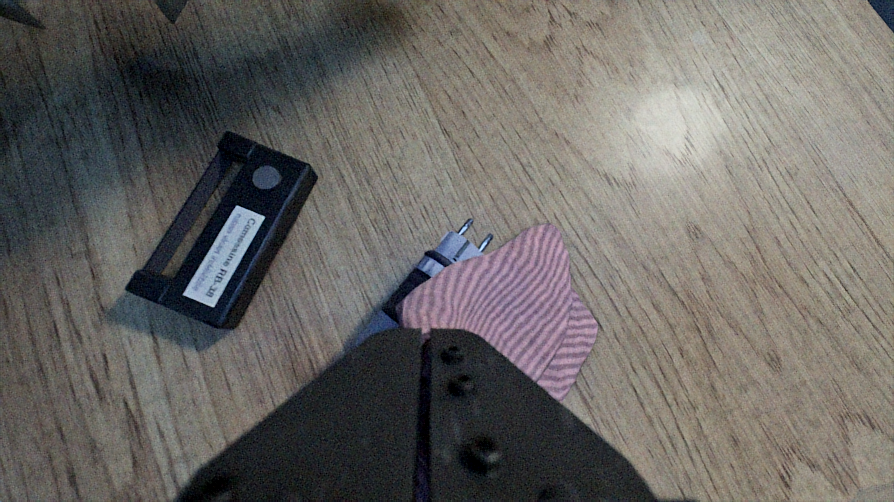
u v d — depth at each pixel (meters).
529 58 0.255
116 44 0.231
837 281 0.234
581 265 0.222
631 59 0.262
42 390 0.183
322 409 0.074
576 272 0.221
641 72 0.260
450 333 0.113
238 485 0.052
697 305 0.223
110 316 0.194
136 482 0.177
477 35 0.255
